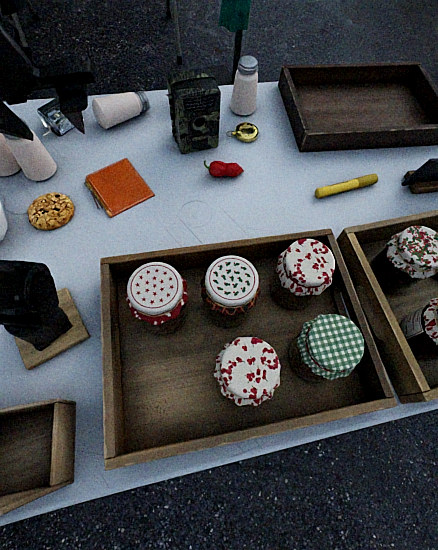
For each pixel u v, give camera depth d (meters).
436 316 0.424
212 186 0.625
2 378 0.450
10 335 0.476
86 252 0.545
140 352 0.471
